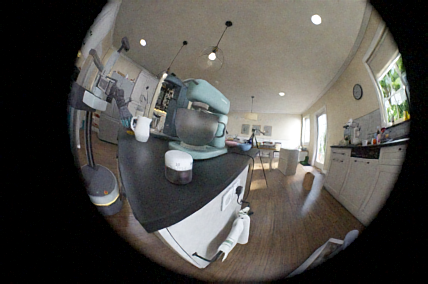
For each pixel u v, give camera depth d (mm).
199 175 189
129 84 1145
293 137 4498
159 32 873
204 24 988
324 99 2201
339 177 565
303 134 4178
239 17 880
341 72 1115
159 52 1421
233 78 2606
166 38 1092
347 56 685
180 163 132
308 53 1216
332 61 1070
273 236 246
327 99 2009
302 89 2480
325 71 1434
